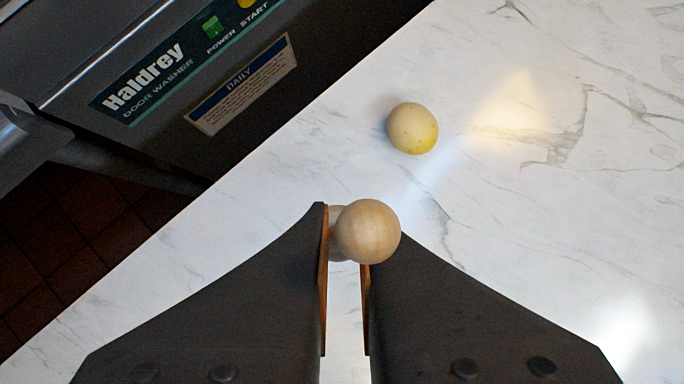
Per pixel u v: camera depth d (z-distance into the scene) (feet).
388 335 0.275
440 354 0.253
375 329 0.297
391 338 0.271
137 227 4.279
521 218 1.559
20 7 0.848
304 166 1.578
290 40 2.413
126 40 1.522
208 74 2.095
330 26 2.633
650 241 1.551
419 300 0.303
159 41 1.650
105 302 1.539
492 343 0.260
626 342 1.521
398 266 0.347
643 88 1.598
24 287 4.232
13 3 0.832
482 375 0.239
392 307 0.298
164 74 1.821
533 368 0.240
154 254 1.553
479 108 1.593
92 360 0.251
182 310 0.293
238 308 0.295
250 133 3.159
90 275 4.240
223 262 1.550
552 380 0.235
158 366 0.243
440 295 0.308
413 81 1.603
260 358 0.251
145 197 4.304
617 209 1.561
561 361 0.247
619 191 1.566
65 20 1.292
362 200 0.279
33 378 1.517
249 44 2.138
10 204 4.301
